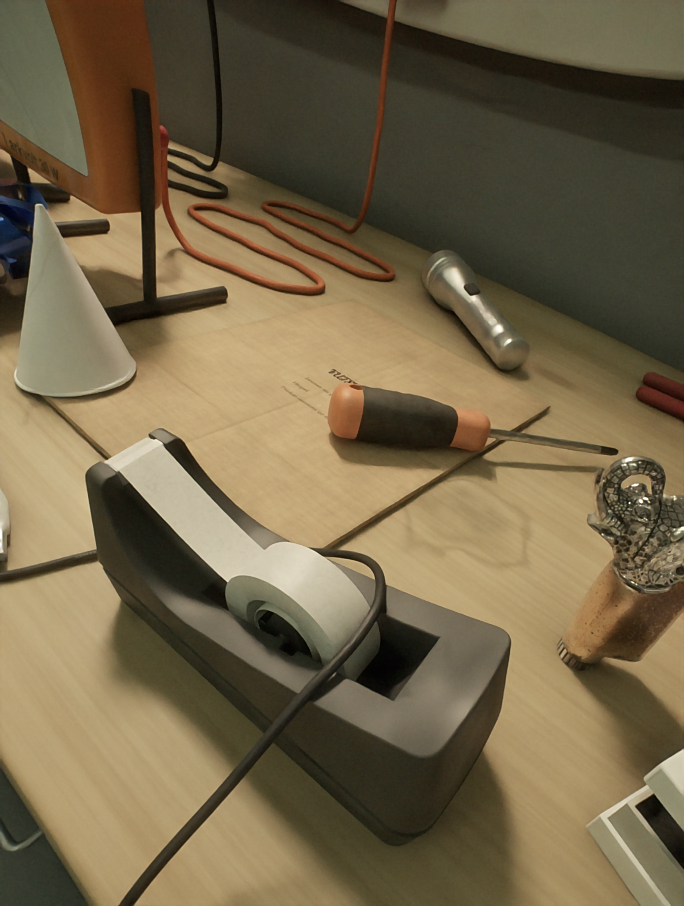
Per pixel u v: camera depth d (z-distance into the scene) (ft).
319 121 2.377
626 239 1.813
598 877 0.622
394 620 0.610
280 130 2.528
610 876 0.625
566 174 1.848
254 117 2.593
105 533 0.666
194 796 0.607
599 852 0.643
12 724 0.621
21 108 1.234
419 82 2.039
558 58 1.646
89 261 1.594
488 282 2.143
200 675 0.714
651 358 1.895
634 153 1.707
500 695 0.596
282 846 0.587
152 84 1.145
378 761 0.509
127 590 0.702
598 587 0.758
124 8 1.073
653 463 0.633
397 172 2.245
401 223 2.333
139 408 1.083
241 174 2.700
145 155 1.164
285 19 2.303
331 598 0.577
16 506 0.860
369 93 2.180
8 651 0.684
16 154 1.336
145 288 1.356
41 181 2.040
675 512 0.659
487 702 0.536
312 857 0.585
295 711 0.532
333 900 0.558
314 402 1.224
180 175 2.486
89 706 0.656
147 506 0.676
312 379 1.296
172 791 0.606
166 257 1.717
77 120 1.122
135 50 1.102
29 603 0.740
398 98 2.113
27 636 0.705
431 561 0.950
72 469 0.945
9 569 0.773
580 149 1.793
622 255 1.841
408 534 0.989
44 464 0.941
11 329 1.240
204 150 2.891
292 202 2.469
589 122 1.751
